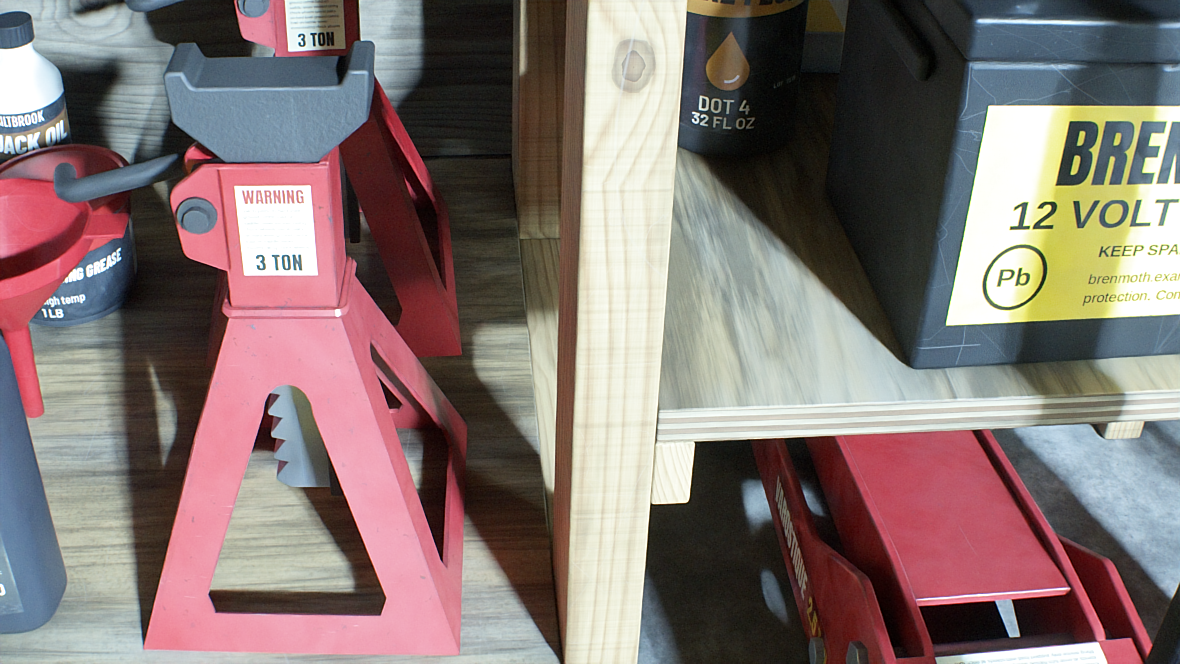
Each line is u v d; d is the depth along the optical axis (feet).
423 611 2.525
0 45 3.314
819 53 3.124
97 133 4.190
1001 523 3.309
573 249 2.101
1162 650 2.130
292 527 2.784
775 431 2.264
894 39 2.213
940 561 3.177
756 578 3.867
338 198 2.387
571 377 2.198
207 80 2.190
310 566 2.703
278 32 2.991
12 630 2.500
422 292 3.196
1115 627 3.056
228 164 2.243
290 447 2.627
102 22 3.987
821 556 3.391
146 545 2.724
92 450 2.933
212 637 2.517
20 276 2.624
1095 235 2.198
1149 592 3.847
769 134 2.817
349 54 2.233
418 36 4.121
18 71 3.349
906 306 2.315
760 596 3.814
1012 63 2.008
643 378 2.158
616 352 2.125
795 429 2.266
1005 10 1.968
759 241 2.606
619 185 1.962
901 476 3.485
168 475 2.885
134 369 3.153
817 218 2.676
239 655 2.519
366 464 2.463
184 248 2.319
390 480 2.471
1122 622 3.021
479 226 3.660
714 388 2.266
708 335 2.375
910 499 3.397
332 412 2.441
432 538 2.581
